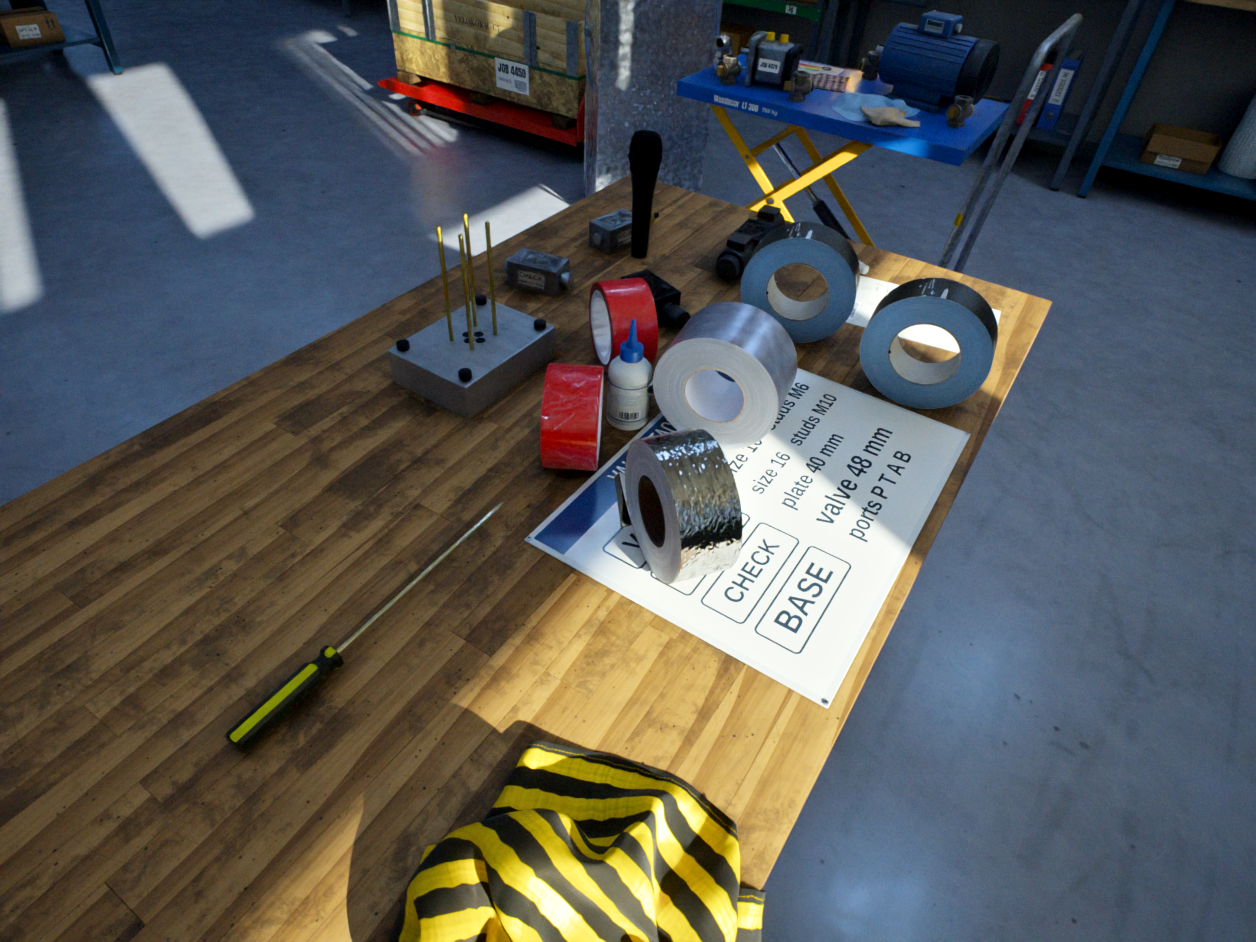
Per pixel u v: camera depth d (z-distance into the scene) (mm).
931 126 2052
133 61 4550
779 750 588
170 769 552
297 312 2607
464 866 476
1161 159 3624
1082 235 3437
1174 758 1550
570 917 477
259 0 5829
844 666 646
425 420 860
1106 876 1371
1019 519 2045
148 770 550
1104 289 3059
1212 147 3501
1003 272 3122
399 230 3104
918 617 1781
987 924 1301
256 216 3126
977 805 1455
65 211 3066
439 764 565
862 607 693
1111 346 2735
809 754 587
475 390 852
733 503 629
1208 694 1668
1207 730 1602
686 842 531
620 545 733
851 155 2130
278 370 915
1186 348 2753
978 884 1349
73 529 714
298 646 633
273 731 578
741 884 515
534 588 692
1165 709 1634
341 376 913
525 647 645
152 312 2557
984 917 1309
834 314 979
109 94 4104
